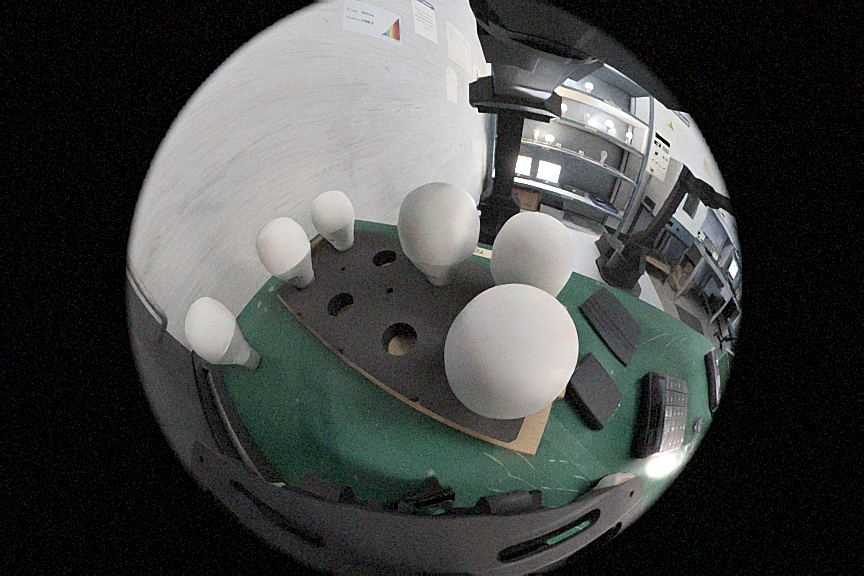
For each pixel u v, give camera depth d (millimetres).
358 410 133
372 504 53
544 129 1223
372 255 220
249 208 199
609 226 1551
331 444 109
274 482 56
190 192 75
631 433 73
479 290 175
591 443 87
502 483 85
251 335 181
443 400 114
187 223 89
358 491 81
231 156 120
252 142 143
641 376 110
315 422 121
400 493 84
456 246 122
